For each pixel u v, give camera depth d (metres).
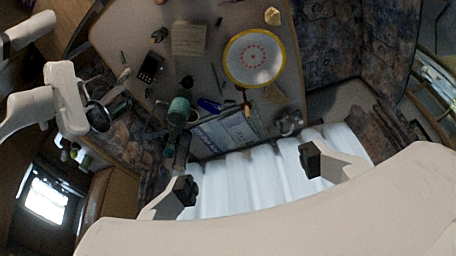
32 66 0.400
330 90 0.918
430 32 0.345
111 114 0.327
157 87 0.573
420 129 0.437
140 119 1.007
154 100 0.618
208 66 0.530
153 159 1.020
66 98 0.215
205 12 0.389
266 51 0.492
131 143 0.865
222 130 0.773
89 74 0.635
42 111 0.143
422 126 0.437
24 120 0.101
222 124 0.731
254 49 0.486
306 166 0.083
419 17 0.206
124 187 0.813
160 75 0.536
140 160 0.902
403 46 0.348
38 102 0.131
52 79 0.174
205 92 0.613
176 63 0.509
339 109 0.800
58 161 1.024
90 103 0.295
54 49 0.308
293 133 0.843
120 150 0.778
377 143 0.460
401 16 0.274
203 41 0.402
